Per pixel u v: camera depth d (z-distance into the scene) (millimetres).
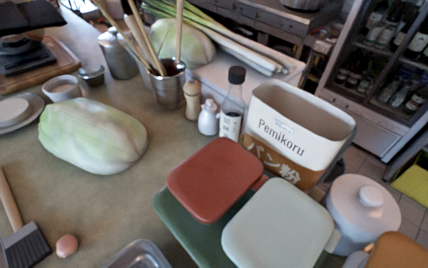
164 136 557
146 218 415
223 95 623
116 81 715
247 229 260
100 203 433
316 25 1772
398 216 314
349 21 1424
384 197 309
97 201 436
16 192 445
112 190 453
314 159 316
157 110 624
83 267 359
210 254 294
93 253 373
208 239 306
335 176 856
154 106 635
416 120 1431
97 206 429
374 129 1659
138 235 394
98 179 470
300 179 358
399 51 1322
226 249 245
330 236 263
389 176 1577
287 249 246
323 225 264
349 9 1927
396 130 1545
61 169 484
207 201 283
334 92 1733
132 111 618
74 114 482
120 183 464
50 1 1106
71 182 463
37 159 501
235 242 249
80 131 464
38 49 762
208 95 669
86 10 1471
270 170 403
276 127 335
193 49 655
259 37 2089
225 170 316
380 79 1466
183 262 367
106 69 762
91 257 369
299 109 379
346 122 324
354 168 1711
